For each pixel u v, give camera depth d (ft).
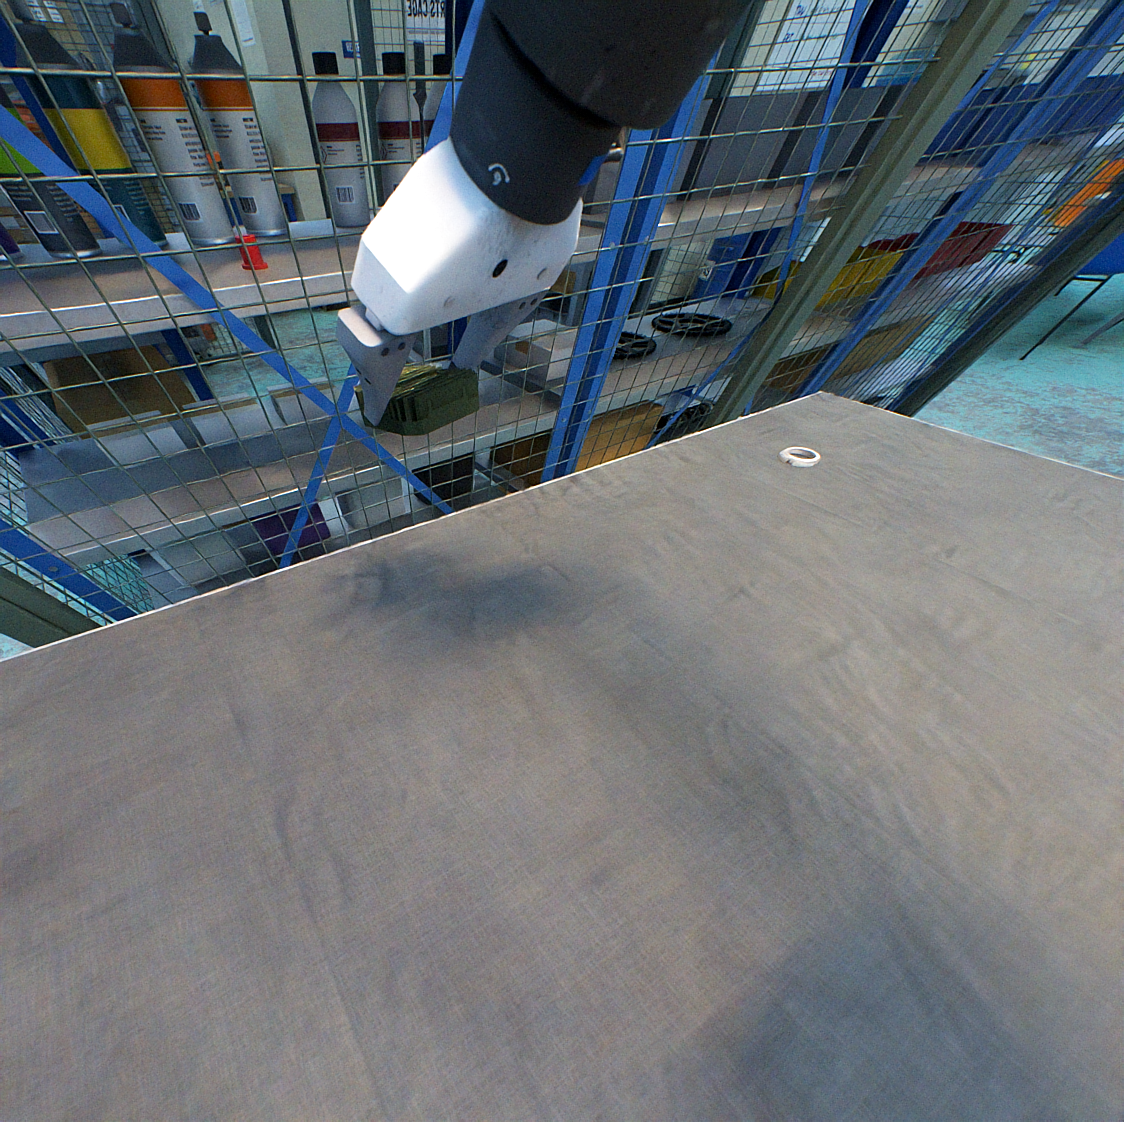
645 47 0.358
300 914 1.025
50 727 1.358
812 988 0.926
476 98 0.436
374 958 0.969
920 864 1.071
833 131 2.676
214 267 1.698
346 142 1.980
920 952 0.963
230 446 2.636
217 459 2.537
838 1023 0.892
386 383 0.737
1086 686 1.384
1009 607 1.602
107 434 2.369
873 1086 0.838
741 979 0.936
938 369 5.363
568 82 0.377
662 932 0.989
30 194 1.648
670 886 1.047
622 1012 0.905
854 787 1.191
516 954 0.968
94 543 2.043
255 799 1.200
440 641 1.550
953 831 1.117
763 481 2.177
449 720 1.345
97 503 2.260
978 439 2.389
